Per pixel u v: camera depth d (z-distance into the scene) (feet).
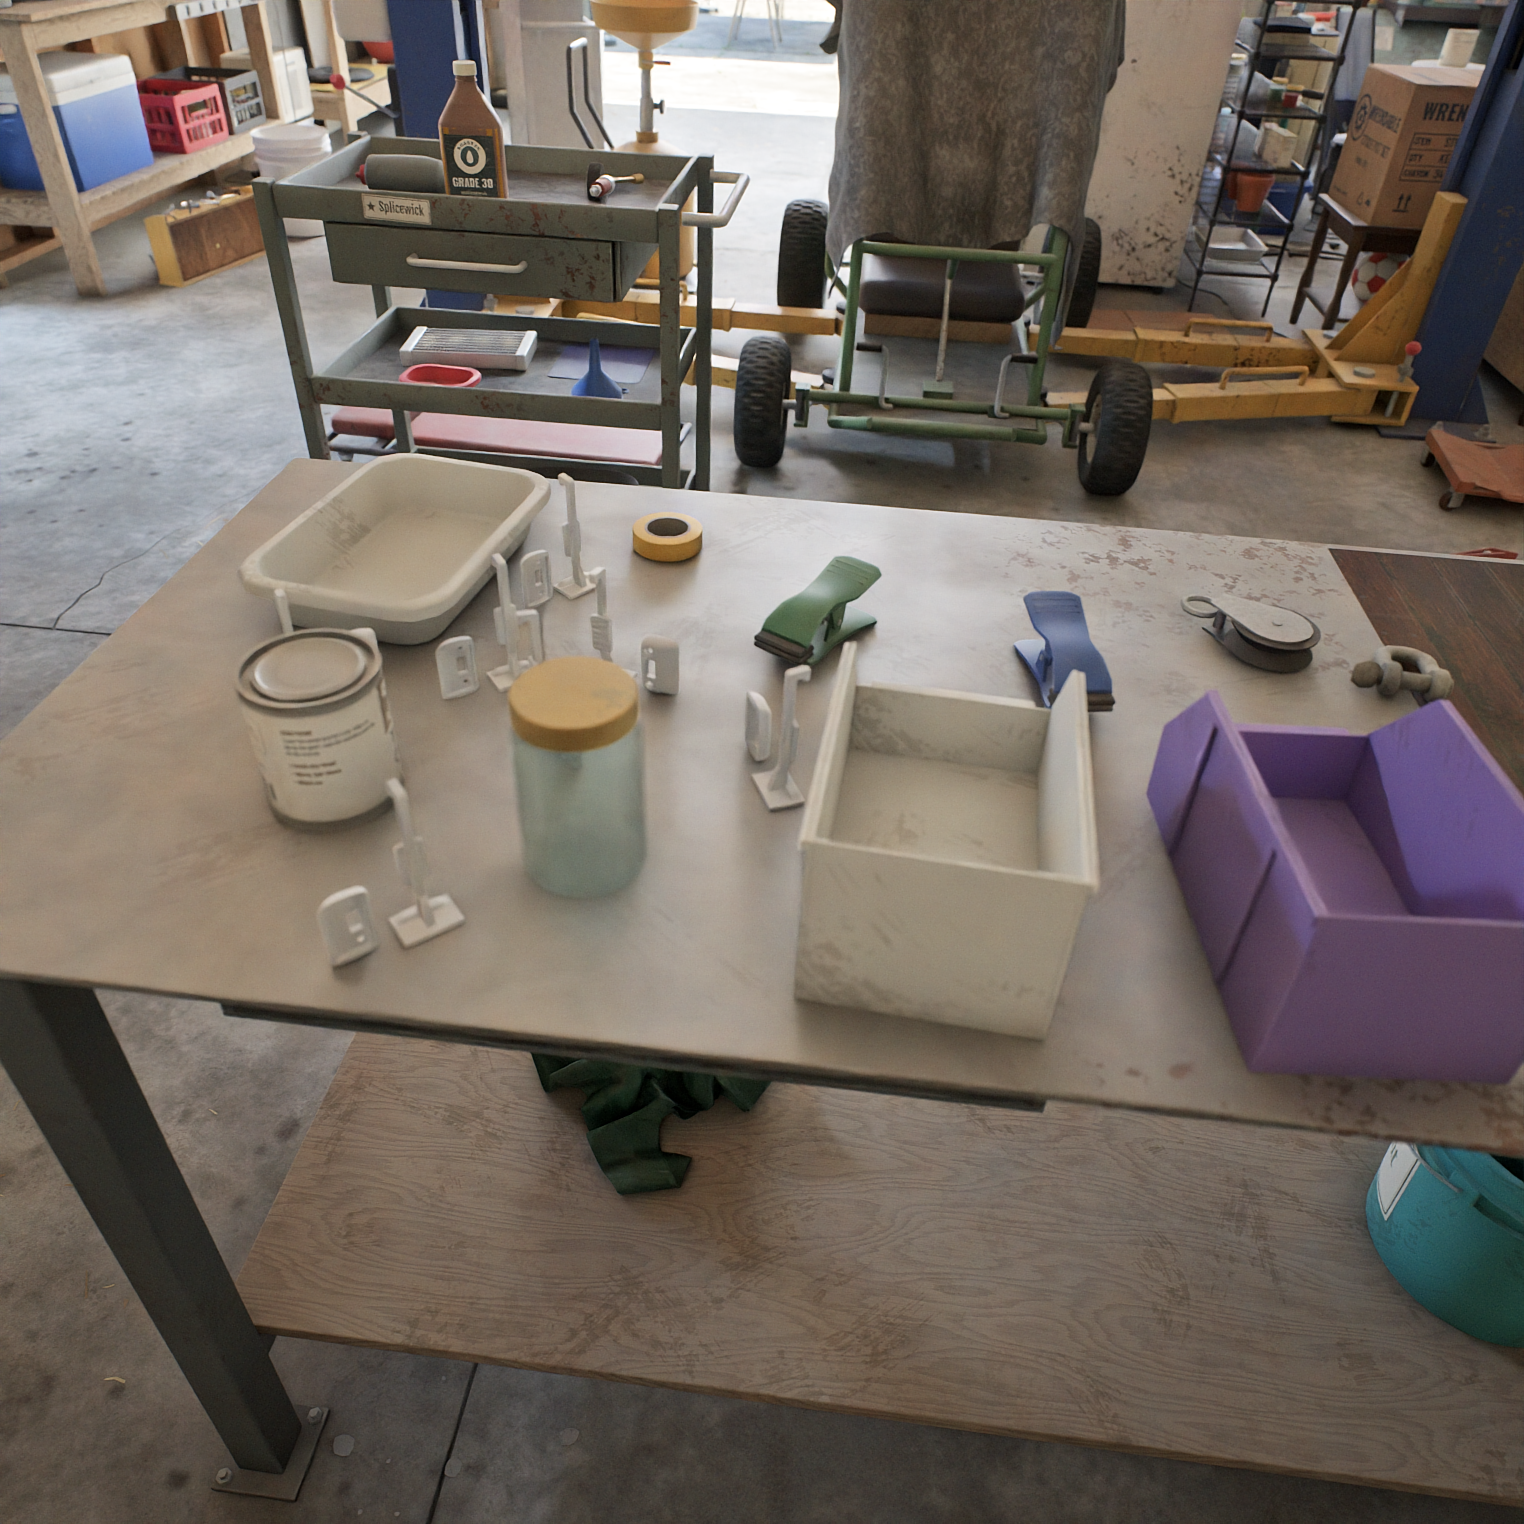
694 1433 4.116
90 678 2.872
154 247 13.754
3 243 14.463
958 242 9.984
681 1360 3.617
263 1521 3.856
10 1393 4.141
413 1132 4.216
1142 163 14.141
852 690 2.525
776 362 9.728
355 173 7.557
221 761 2.637
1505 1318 3.644
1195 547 3.627
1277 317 14.516
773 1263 3.874
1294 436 11.505
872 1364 3.628
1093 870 1.880
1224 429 11.584
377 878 2.361
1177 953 2.276
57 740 2.676
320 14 20.550
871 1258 3.900
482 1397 4.186
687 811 2.558
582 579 3.276
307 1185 4.037
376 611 2.889
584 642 3.078
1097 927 2.324
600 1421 4.136
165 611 3.126
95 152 13.545
